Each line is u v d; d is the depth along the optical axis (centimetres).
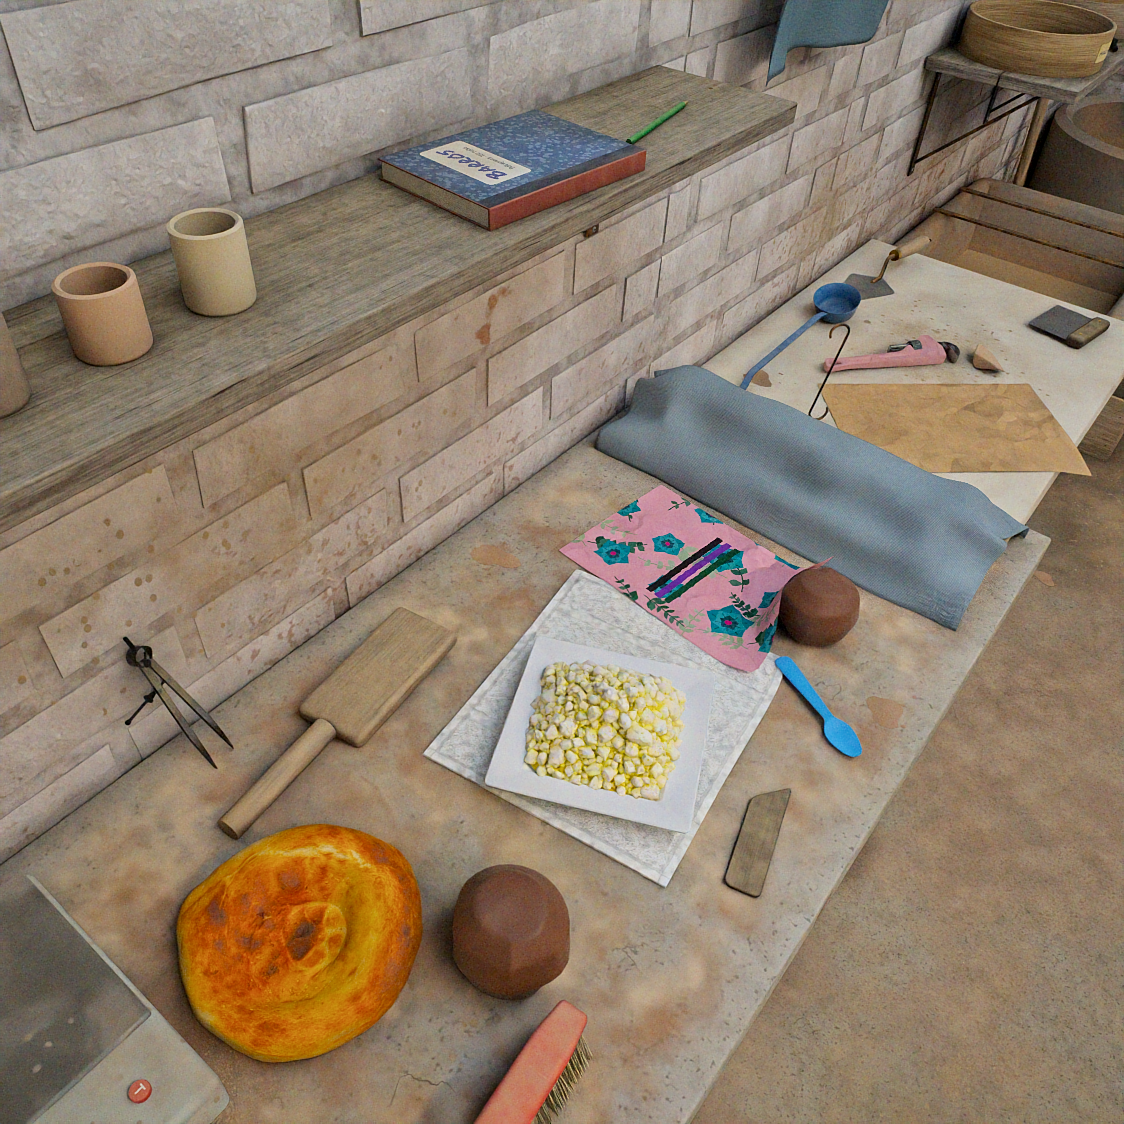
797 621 115.5
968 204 247.7
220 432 91.7
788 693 113.3
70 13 64.4
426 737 106.5
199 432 89.6
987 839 188.7
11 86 63.9
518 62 100.6
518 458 137.1
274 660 113.5
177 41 71.0
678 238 145.7
